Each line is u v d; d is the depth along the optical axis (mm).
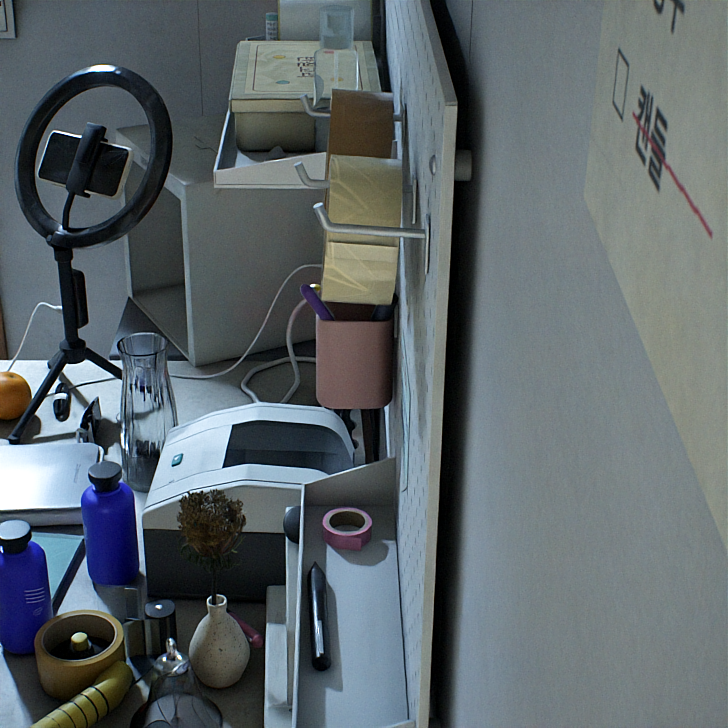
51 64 2311
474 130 725
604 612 374
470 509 740
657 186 310
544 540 480
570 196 430
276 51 1396
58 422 1926
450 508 866
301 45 1419
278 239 2059
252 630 1455
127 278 2292
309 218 2071
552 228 465
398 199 878
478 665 696
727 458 254
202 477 1521
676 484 296
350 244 871
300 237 2077
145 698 1417
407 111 1027
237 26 2286
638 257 329
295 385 2013
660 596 310
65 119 2357
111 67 1857
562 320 444
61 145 1876
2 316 2528
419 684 857
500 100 612
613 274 363
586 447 401
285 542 1518
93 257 2481
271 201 2024
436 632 980
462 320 789
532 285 511
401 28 1123
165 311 2245
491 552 641
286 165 1195
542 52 488
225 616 1409
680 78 290
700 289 273
